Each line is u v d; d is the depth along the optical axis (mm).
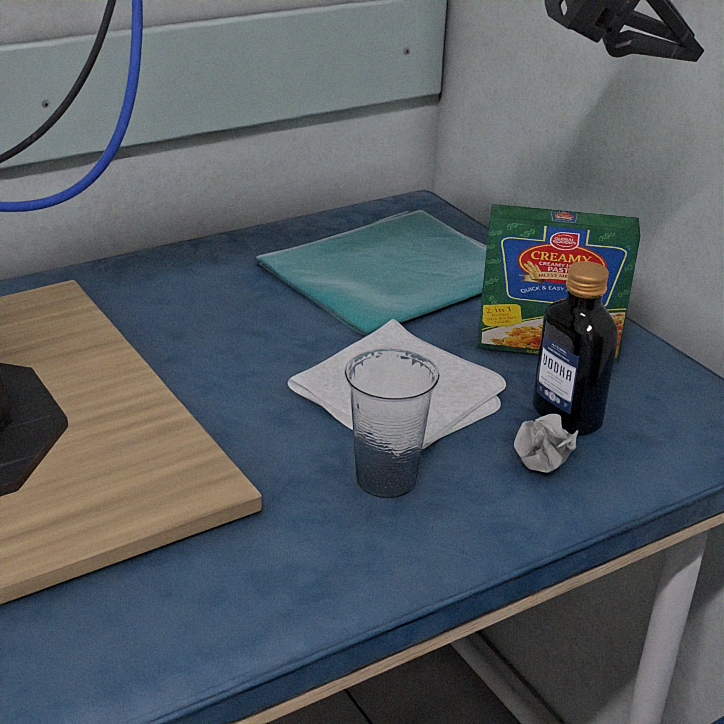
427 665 1647
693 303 1087
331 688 764
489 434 933
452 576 793
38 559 763
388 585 778
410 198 1337
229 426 930
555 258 990
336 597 766
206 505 817
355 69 1272
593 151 1155
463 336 1069
